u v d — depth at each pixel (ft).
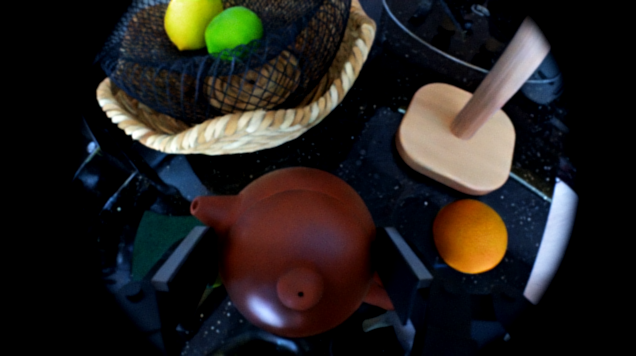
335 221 0.292
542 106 0.935
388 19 1.210
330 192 0.334
